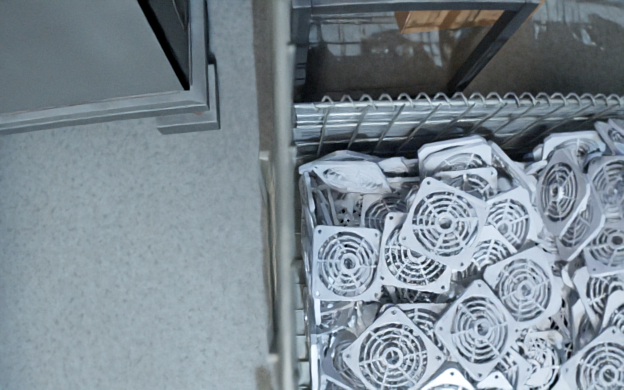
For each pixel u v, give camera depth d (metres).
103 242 1.092
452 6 0.728
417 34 1.187
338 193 0.837
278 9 0.228
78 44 0.761
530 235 0.704
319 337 0.787
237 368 1.050
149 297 1.073
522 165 0.779
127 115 1.048
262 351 1.057
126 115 1.047
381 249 0.703
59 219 1.100
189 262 1.088
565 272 0.680
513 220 0.694
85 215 1.102
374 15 1.194
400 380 0.639
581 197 0.650
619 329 0.593
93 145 1.130
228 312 1.071
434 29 1.182
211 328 1.064
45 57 0.786
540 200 0.750
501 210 0.687
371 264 0.710
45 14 0.657
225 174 1.122
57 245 1.090
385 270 0.696
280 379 0.201
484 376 0.623
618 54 1.193
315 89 1.158
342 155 0.757
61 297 1.070
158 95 1.011
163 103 1.012
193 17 1.053
